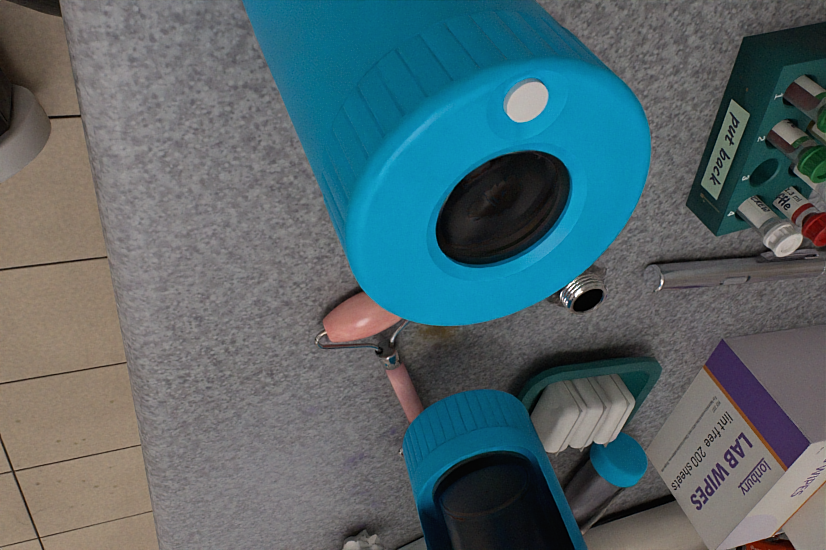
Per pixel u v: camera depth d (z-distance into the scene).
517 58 0.121
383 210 0.129
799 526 0.484
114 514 1.927
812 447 0.412
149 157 0.242
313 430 0.378
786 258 0.406
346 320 0.307
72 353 1.510
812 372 0.453
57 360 1.509
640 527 0.580
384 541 0.490
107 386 1.607
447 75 0.122
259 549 0.440
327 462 0.402
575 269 0.159
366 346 0.330
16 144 0.997
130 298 0.281
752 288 0.431
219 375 0.325
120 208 0.252
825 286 0.460
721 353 0.462
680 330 0.436
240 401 0.342
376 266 0.137
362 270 0.137
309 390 0.355
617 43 0.276
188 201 0.259
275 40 0.172
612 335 0.415
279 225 0.280
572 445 0.426
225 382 0.330
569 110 0.128
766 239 0.320
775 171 0.324
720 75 0.306
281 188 0.268
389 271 0.140
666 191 0.345
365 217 0.128
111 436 1.720
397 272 0.140
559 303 0.347
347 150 0.131
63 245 1.331
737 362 0.451
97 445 1.724
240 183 0.261
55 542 1.920
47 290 1.385
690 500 0.498
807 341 0.475
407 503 0.466
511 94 0.121
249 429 0.359
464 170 0.129
